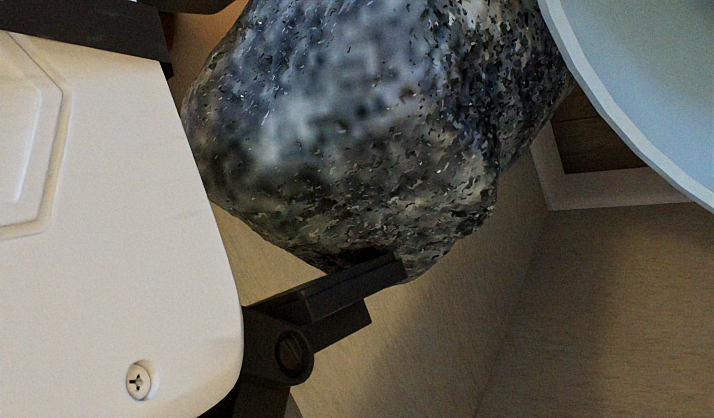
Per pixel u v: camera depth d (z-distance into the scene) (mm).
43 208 94
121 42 109
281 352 137
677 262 929
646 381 799
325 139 147
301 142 150
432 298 773
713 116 103
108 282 97
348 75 142
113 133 104
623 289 926
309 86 148
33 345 87
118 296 98
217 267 112
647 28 105
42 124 96
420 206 160
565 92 181
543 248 1055
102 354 94
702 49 112
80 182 98
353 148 147
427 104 141
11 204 89
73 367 90
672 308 870
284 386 138
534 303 968
